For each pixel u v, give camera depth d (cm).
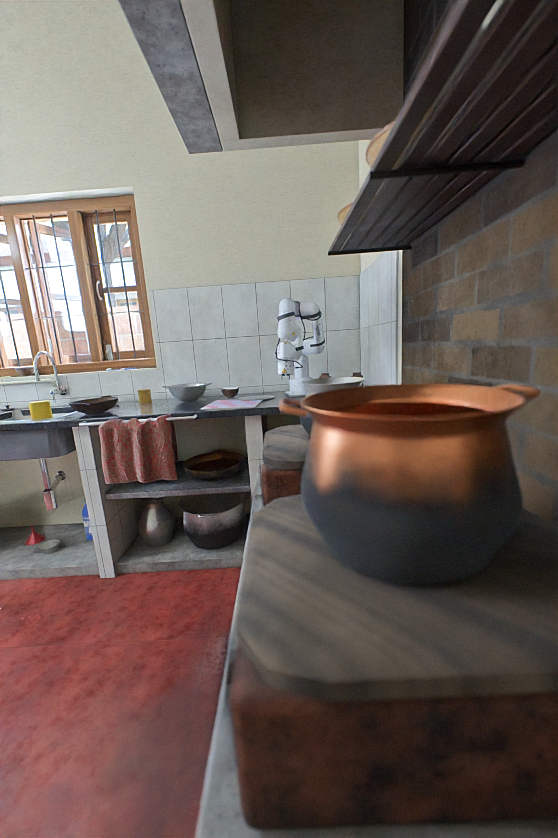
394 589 43.6
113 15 181.5
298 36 121.0
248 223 200.9
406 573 41.6
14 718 116.4
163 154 194.1
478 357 87.4
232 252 204.1
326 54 121.9
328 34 120.8
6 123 191.9
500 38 39.7
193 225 201.4
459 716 34.3
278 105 125.2
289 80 123.6
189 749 103.8
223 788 42.4
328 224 200.5
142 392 202.6
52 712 117.5
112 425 159.6
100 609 164.2
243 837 38.1
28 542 215.2
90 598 172.2
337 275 206.0
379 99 124.5
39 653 141.7
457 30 38.2
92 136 192.7
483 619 38.2
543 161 62.9
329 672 34.1
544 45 41.1
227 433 226.1
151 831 86.5
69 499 236.6
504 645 35.0
